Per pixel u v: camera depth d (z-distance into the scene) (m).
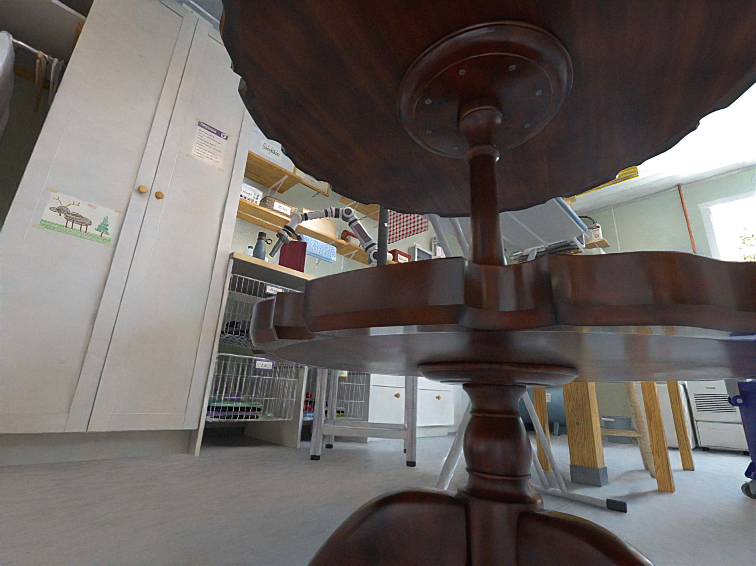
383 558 0.329
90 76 1.437
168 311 1.486
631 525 0.869
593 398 1.389
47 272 1.237
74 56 1.403
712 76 0.452
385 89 0.498
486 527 0.322
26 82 1.738
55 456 1.208
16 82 1.711
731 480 1.494
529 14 0.391
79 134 1.376
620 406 3.247
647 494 1.188
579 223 1.175
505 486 0.337
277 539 0.688
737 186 3.034
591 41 0.417
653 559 0.679
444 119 0.517
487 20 0.398
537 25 0.399
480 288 0.175
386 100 0.517
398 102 0.510
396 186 0.729
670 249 3.251
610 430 1.750
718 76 0.451
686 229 3.215
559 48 0.419
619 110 0.512
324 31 0.422
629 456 2.080
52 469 1.114
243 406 1.827
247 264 1.769
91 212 1.358
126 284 1.391
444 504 0.342
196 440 1.463
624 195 3.527
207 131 1.753
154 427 1.371
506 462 0.339
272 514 0.824
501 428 0.352
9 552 0.577
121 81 1.517
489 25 0.398
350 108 0.535
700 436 2.548
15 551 0.581
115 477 1.064
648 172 3.162
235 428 2.145
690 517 0.955
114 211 1.412
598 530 0.274
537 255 1.460
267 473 1.221
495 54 0.416
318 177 0.712
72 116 1.370
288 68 0.473
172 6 1.732
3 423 1.094
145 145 1.539
